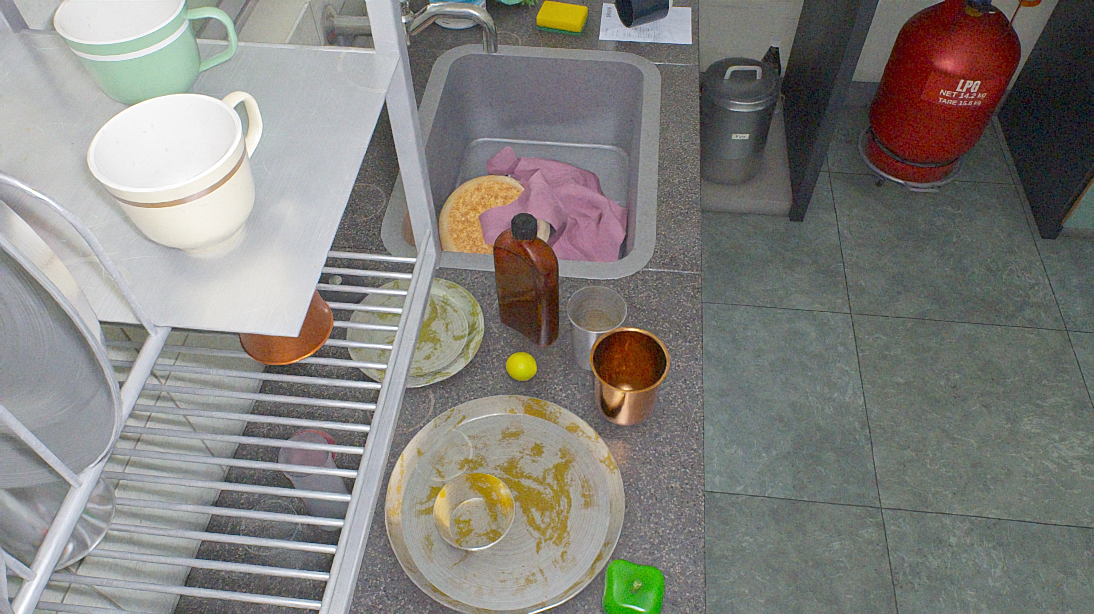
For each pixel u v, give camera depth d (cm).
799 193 230.0
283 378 63.9
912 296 221.3
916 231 236.2
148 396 82.0
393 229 125.5
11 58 55.5
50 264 28.4
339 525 56.4
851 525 181.1
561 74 155.3
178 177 45.7
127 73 47.7
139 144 43.3
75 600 72.9
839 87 201.1
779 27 252.2
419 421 104.7
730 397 201.9
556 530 95.3
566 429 103.6
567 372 109.2
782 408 199.9
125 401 38.9
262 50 55.8
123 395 39.0
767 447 193.3
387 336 112.9
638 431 103.6
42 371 34.8
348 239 124.6
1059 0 234.3
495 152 166.2
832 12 207.6
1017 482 187.2
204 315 41.6
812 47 227.0
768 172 243.5
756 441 194.3
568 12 157.1
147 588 53.8
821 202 243.9
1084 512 182.5
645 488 98.7
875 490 186.2
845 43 192.8
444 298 116.8
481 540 94.2
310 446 60.2
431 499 97.8
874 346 211.1
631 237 132.2
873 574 174.3
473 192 144.6
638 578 84.7
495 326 114.1
